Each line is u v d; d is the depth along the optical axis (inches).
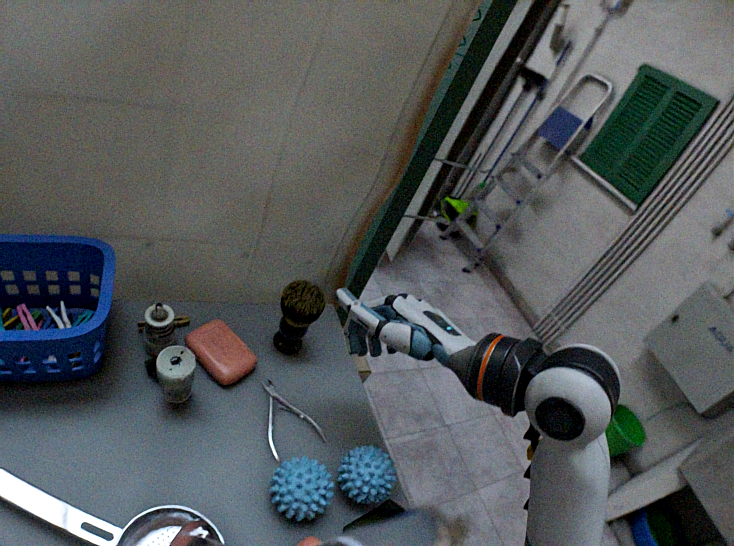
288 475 13.70
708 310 56.93
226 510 13.52
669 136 68.29
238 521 13.37
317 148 19.98
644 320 74.58
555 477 9.79
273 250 23.91
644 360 73.83
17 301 15.11
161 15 12.75
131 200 18.17
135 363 16.59
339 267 27.91
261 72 15.79
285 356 20.57
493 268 117.52
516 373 10.30
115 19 12.24
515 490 60.43
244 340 20.28
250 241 22.50
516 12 21.65
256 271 24.97
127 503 12.09
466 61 19.32
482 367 11.17
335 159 20.85
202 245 21.75
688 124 64.07
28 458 11.41
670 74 66.73
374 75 17.84
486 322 95.94
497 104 113.42
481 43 18.69
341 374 21.12
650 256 73.85
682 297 67.01
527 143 99.55
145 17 12.60
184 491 13.40
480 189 119.76
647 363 73.11
